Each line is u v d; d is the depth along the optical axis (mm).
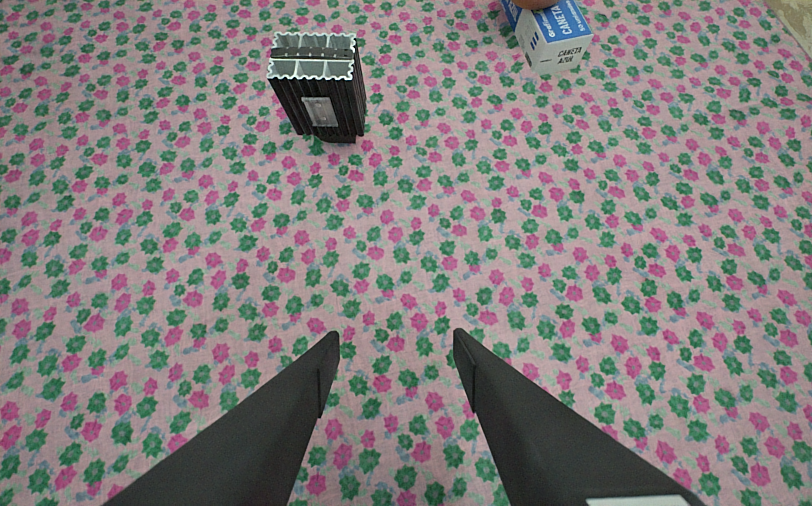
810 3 442
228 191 349
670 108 385
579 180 356
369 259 327
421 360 299
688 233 339
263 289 317
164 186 350
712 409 289
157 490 62
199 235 334
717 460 277
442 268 325
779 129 377
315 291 317
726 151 369
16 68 396
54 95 385
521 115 382
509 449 85
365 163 361
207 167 357
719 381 296
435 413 286
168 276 321
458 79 397
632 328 309
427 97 388
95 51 405
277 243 331
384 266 325
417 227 338
